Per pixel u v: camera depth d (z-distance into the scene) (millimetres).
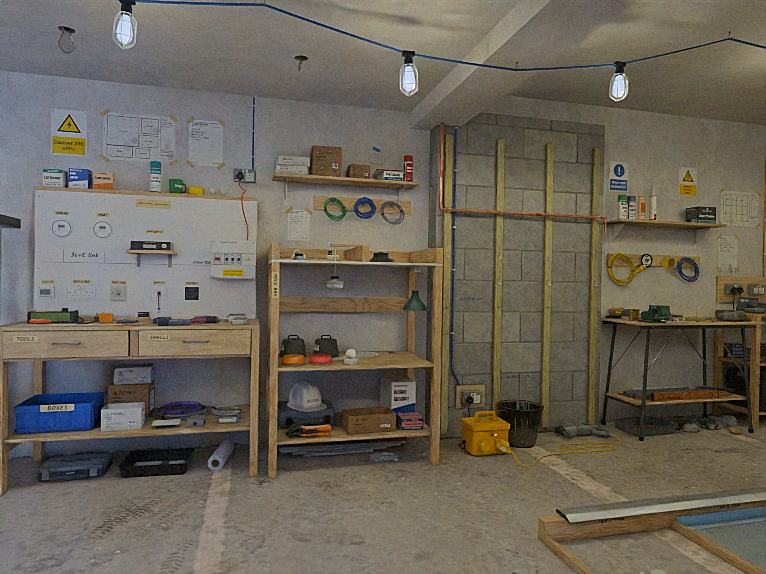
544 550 2174
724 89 3706
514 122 3746
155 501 2575
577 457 3320
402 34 2527
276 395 2894
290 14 2228
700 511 2430
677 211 4308
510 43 2342
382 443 3492
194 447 3376
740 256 4480
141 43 2677
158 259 3176
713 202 4400
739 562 2051
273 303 2883
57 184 3058
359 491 2737
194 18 2404
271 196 3478
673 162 4291
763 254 4527
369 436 3053
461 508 2556
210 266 3253
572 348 3892
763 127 4524
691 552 2178
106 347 2694
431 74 3019
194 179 3354
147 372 3089
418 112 3541
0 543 2154
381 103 3540
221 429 2880
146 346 2742
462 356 3669
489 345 3721
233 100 3408
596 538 2282
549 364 3844
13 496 2604
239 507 2525
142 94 3270
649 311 3684
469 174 3664
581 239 3899
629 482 2923
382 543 2208
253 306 3322
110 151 3227
